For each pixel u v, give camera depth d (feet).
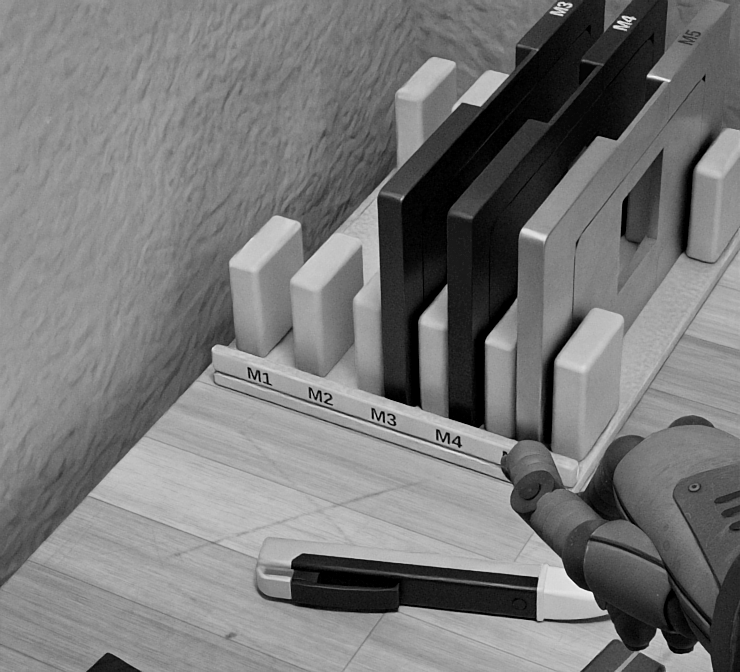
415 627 2.364
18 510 2.564
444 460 2.601
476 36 3.206
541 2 3.104
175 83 2.620
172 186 2.688
